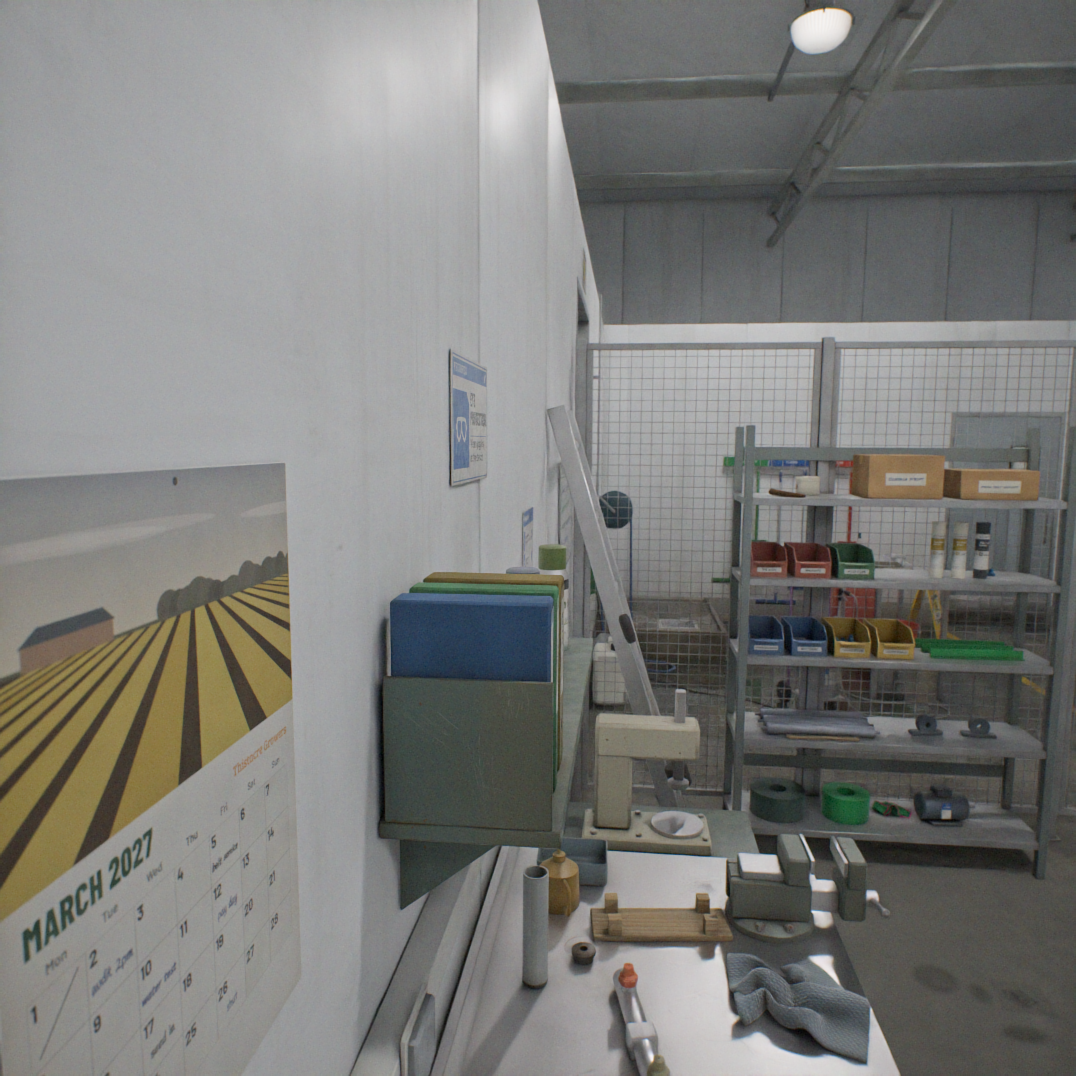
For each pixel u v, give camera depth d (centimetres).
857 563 335.0
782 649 342.7
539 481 240.4
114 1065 41.1
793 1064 119.7
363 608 80.3
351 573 76.6
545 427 255.0
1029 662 334.3
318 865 69.6
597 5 656.9
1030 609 791.4
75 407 37.9
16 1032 34.3
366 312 79.5
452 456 117.9
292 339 62.2
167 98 44.9
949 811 349.0
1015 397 770.6
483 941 135.4
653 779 267.6
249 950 55.9
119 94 40.7
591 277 537.7
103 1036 40.1
